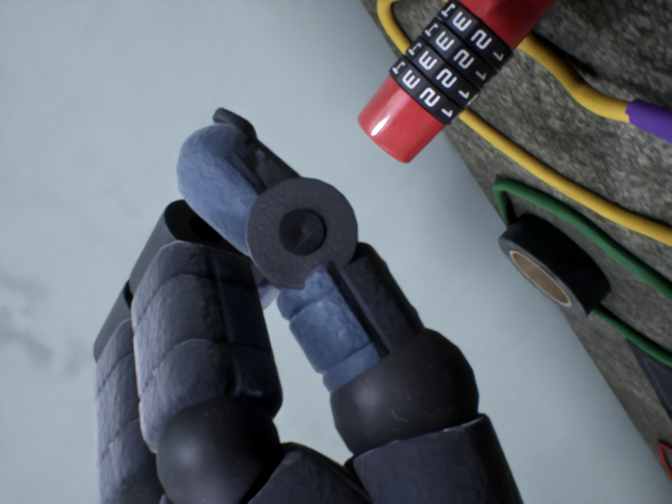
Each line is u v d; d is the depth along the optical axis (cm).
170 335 12.4
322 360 12.4
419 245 46.0
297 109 37.7
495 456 12.0
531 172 34.6
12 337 35.5
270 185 12.7
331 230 12.5
